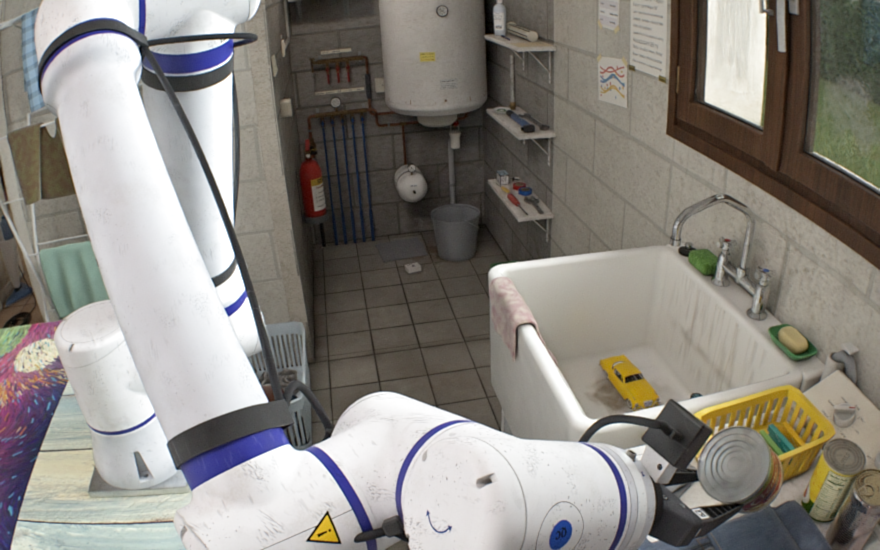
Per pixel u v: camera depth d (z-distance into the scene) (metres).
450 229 3.336
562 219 2.495
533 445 0.404
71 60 0.469
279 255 2.403
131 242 0.441
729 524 0.680
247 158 2.203
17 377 1.265
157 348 0.424
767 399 0.875
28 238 2.128
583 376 1.552
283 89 2.589
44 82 0.478
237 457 0.411
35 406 1.169
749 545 0.645
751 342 1.167
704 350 1.358
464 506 0.358
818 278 1.051
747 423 0.885
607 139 1.955
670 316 1.508
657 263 1.516
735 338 1.226
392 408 0.500
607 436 0.957
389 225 3.775
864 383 0.926
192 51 0.629
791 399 0.874
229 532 0.383
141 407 0.933
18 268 3.552
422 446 0.433
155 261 0.442
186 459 0.409
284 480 0.421
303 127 3.399
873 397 0.899
